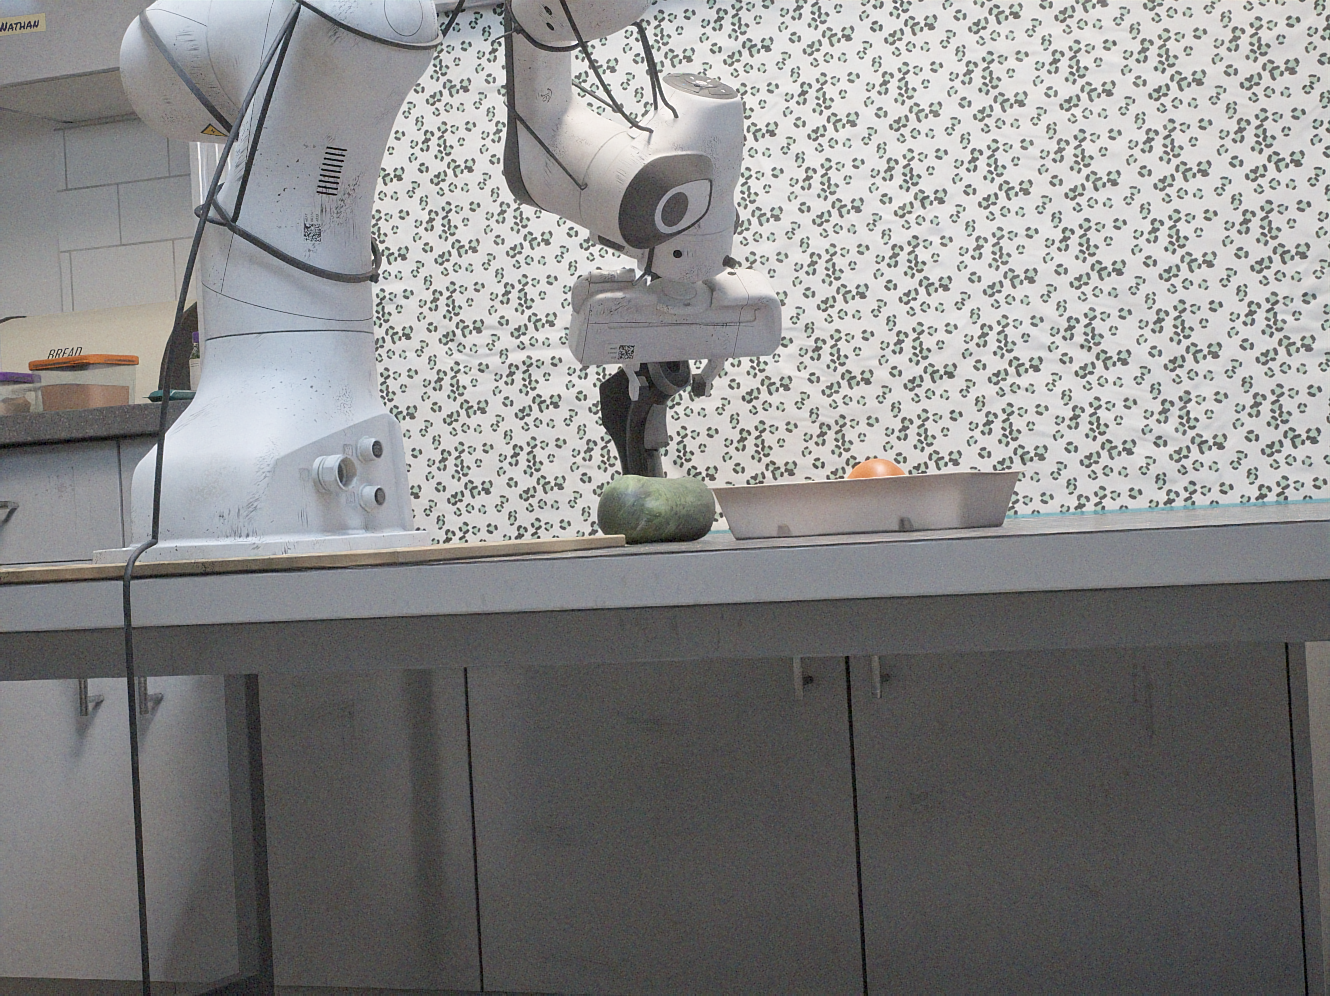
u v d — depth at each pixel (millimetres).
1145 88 2515
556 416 2779
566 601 1341
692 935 2921
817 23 2653
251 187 1553
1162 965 2697
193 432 1518
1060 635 1244
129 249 3943
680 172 2123
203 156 2924
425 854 3065
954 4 2593
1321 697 2710
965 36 2589
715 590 1307
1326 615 1193
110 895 3257
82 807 3274
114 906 3255
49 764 3295
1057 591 1245
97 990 3346
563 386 2776
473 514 2822
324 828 3124
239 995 2850
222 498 1480
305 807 3135
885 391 2627
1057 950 2744
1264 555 1194
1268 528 1193
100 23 3572
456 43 2825
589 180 2125
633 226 2119
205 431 1514
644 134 2132
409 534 1556
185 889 3209
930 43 2604
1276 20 2463
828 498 1736
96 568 1477
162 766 3222
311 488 1516
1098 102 2534
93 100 3807
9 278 4049
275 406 1526
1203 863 2677
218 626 1441
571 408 2772
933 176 2604
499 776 3023
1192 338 2498
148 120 1655
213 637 1442
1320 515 1348
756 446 2685
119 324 3630
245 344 1559
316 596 1403
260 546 1456
